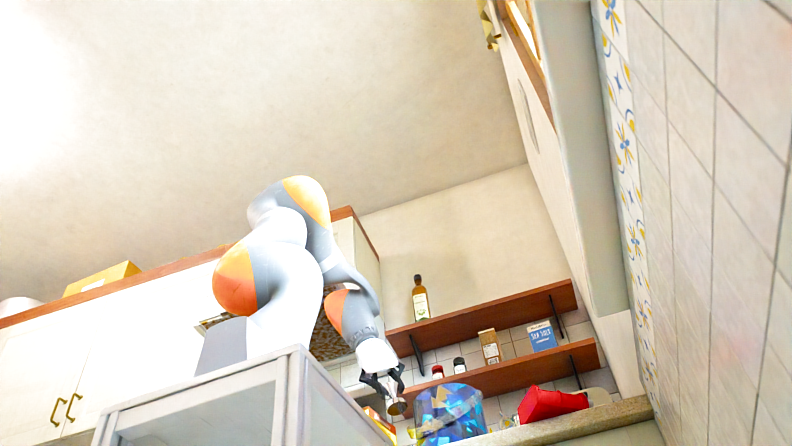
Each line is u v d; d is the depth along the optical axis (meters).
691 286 0.708
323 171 2.868
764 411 0.588
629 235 0.978
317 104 2.619
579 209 1.013
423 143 2.813
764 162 0.422
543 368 2.067
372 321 1.829
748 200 0.469
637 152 0.764
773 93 0.380
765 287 0.490
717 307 0.635
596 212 1.021
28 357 2.652
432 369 2.198
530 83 1.784
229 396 0.948
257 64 2.467
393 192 2.996
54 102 2.495
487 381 2.089
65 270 3.143
